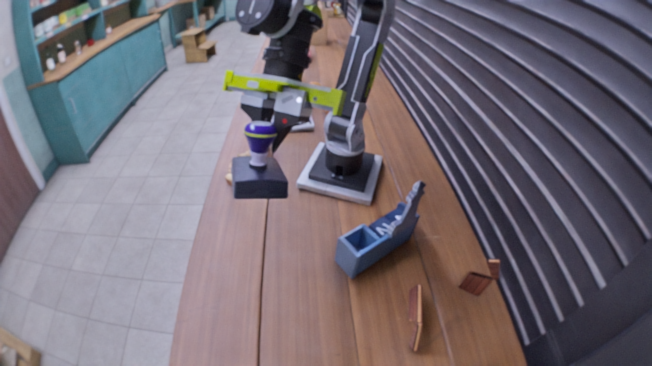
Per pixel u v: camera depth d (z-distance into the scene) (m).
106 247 1.514
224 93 3.132
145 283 1.384
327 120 0.629
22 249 1.338
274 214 0.642
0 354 0.527
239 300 0.483
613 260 0.328
